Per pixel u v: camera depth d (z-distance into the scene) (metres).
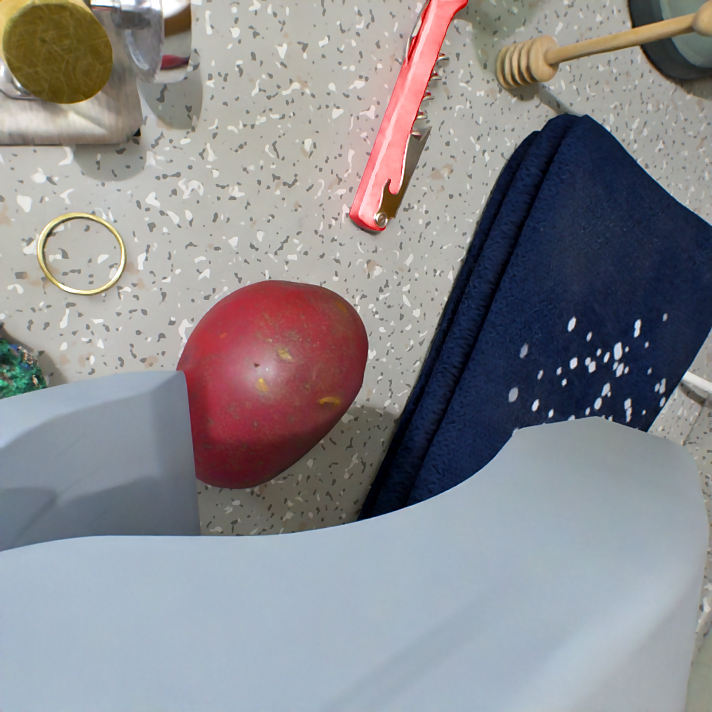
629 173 0.359
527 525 0.071
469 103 0.350
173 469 0.136
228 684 0.051
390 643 0.055
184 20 0.211
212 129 0.279
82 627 0.058
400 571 0.063
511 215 0.343
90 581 0.063
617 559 0.066
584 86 0.394
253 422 0.240
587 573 0.064
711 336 0.514
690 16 0.280
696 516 0.081
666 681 0.068
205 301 0.289
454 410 0.327
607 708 0.057
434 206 0.349
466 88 0.347
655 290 0.394
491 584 0.062
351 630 0.056
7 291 0.248
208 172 0.281
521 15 0.359
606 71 0.402
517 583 0.062
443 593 0.060
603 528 0.072
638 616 0.060
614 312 0.375
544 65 0.338
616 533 0.071
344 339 0.253
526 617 0.058
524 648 0.054
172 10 0.208
